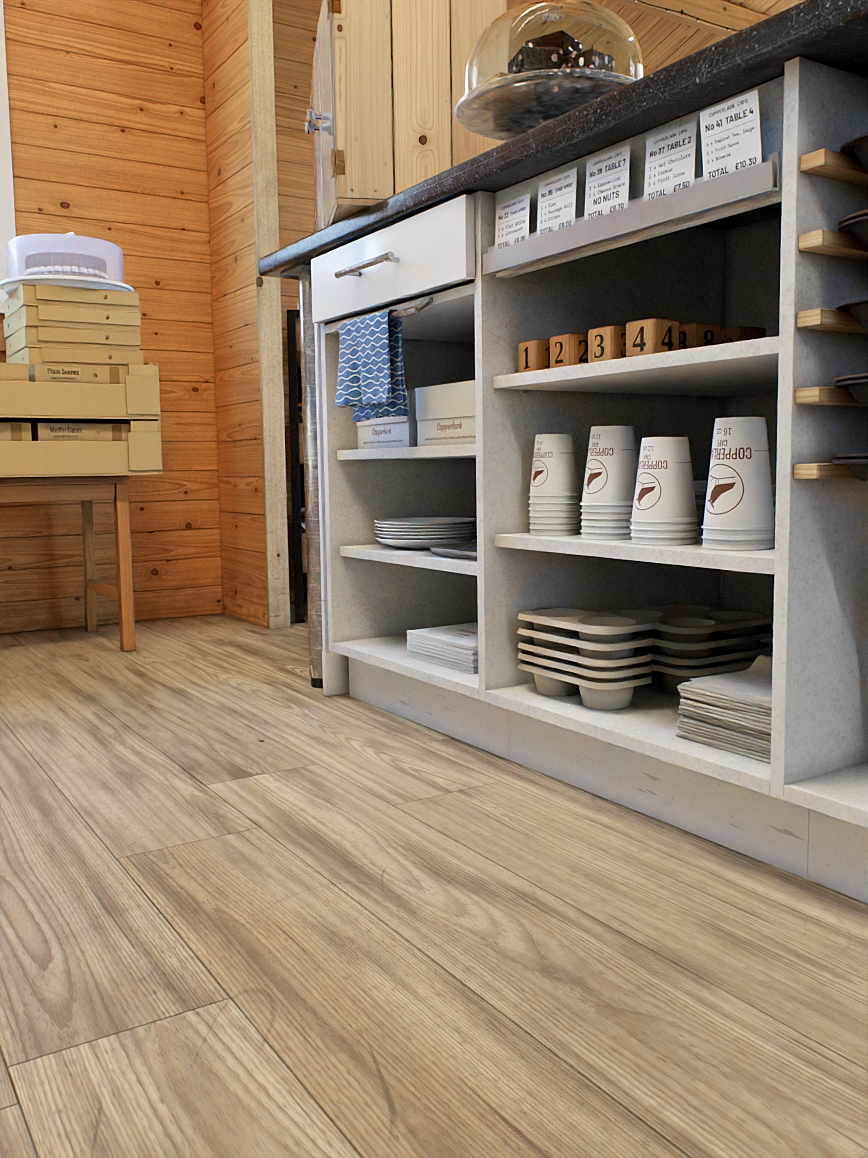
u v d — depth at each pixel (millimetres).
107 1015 858
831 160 996
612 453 1387
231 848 1231
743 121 1059
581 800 1389
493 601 1545
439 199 1525
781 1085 748
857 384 990
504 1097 739
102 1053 802
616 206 1243
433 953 959
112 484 2534
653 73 1131
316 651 2111
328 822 1317
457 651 1703
